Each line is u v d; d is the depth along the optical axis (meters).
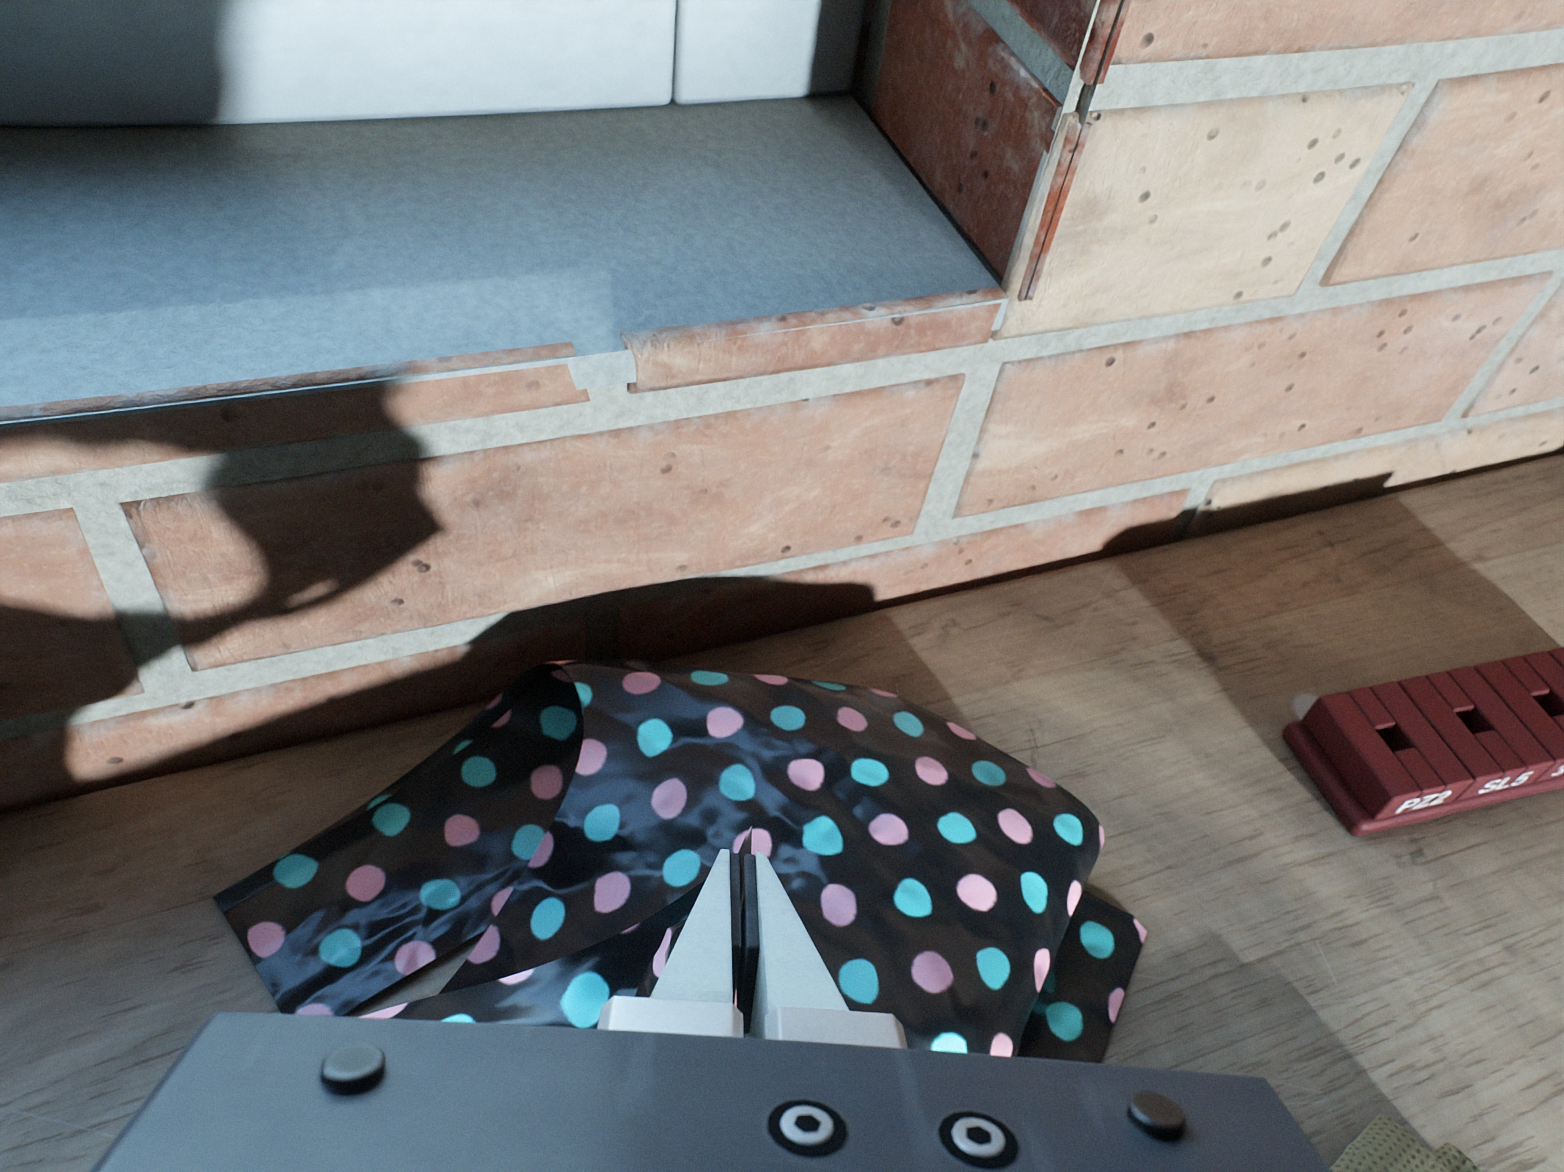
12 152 0.305
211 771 0.334
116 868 0.313
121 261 0.285
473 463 0.298
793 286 0.318
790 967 0.177
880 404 0.337
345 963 0.302
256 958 0.301
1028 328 0.338
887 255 0.334
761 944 0.187
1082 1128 0.131
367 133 0.335
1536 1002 0.345
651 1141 0.121
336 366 0.272
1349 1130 0.313
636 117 0.363
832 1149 0.123
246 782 0.333
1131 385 0.377
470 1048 0.132
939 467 0.375
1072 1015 0.320
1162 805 0.370
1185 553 0.447
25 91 0.305
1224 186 0.327
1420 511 0.481
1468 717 0.390
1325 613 0.436
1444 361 0.436
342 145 0.330
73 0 0.295
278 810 0.329
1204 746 0.388
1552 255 0.419
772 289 0.316
